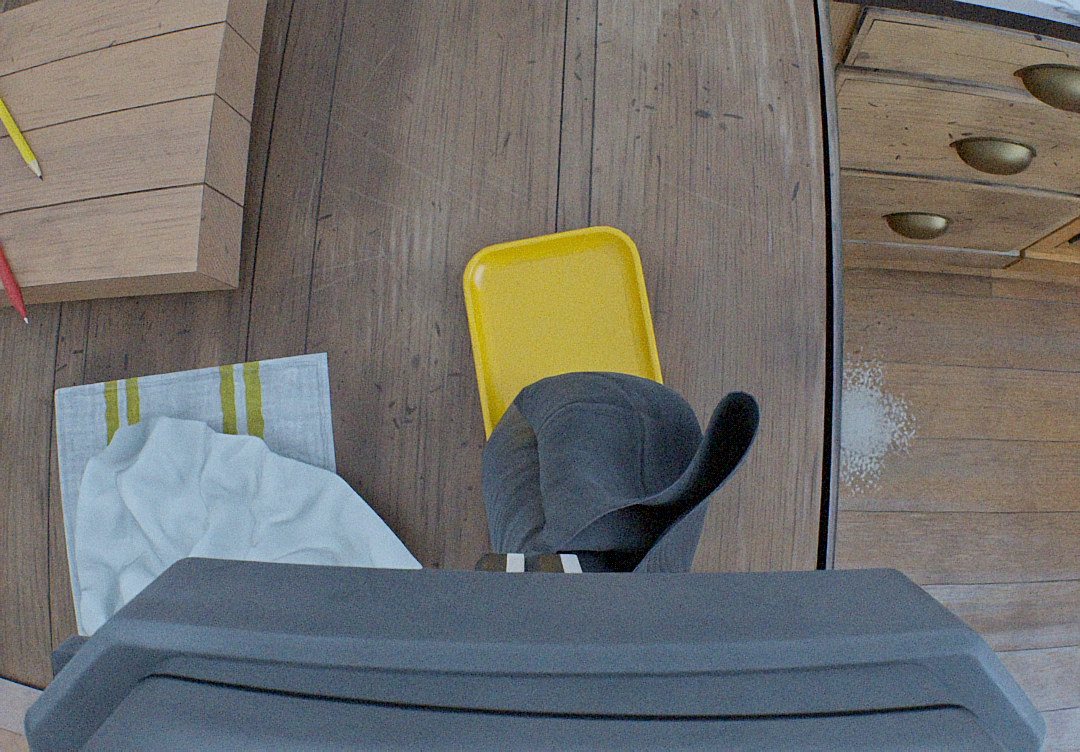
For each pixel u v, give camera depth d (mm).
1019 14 504
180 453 521
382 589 94
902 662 81
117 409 545
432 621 86
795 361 502
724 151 516
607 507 219
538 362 514
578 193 523
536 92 531
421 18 544
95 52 490
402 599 92
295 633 81
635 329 508
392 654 80
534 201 526
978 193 941
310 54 551
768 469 499
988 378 1308
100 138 483
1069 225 1049
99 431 546
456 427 520
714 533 499
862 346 1335
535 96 531
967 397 1310
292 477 506
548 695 76
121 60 486
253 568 98
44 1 501
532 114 530
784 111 514
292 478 507
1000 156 768
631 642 82
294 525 514
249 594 90
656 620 88
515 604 92
